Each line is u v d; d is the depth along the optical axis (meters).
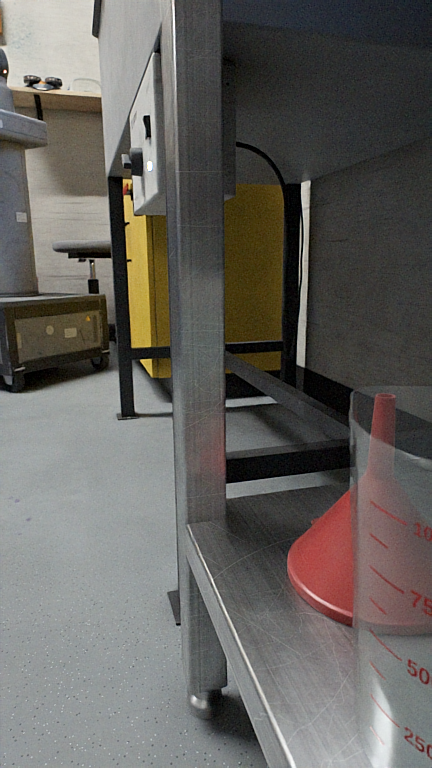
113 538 0.756
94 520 0.810
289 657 0.264
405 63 0.547
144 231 1.403
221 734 0.438
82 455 1.091
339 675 0.253
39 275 2.587
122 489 0.922
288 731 0.222
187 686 0.488
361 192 1.147
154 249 1.392
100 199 2.587
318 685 0.247
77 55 2.416
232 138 0.545
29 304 1.636
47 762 0.415
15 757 0.419
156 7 0.471
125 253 1.260
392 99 0.666
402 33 0.501
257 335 1.534
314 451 0.591
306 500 0.441
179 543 0.434
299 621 0.291
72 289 2.647
